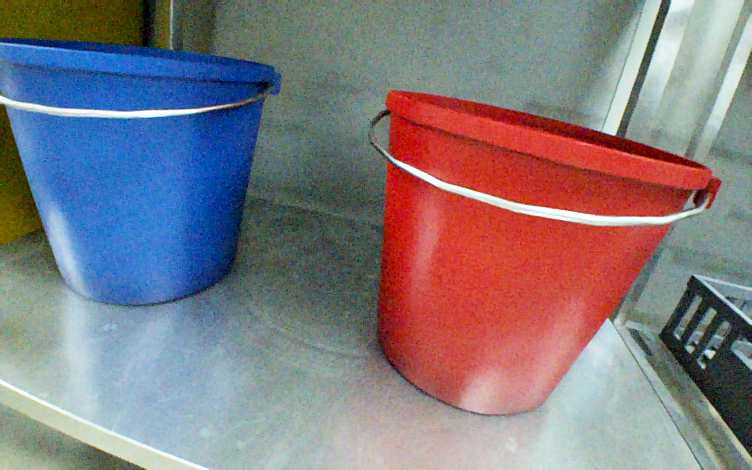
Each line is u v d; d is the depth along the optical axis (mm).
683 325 742
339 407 322
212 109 310
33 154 303
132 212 335
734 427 450
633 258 257
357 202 787
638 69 538
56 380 285
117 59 264
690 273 707
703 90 588
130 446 256
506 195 240
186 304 409
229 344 367
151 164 321
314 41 684
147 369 318
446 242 280
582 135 434
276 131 762
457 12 623
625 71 603
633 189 220
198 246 398
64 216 329
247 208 682
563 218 210
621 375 419
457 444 305
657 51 497
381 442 296
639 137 545
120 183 317
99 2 586
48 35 514
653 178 211
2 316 332
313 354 376
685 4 468
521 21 610
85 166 302
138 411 279
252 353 362
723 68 505
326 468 268
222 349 359
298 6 666
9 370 281
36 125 286
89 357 315
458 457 294
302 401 321
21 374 281
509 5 604
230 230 440
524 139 217
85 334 338
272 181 805
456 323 300
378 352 395
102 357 318
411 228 306
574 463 301
